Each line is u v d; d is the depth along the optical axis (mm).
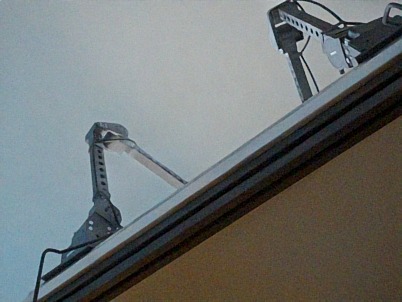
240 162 570
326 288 829
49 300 668
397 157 624
